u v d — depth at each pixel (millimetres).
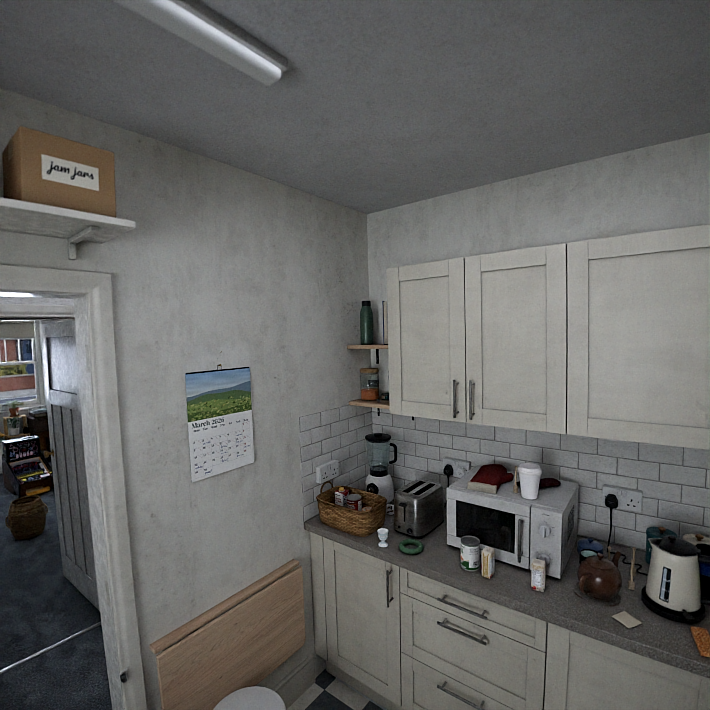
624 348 1360
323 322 2104
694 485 1498
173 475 1467
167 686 1378
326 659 2025
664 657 1086
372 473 2214
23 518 3568
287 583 1838
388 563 1736
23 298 2147
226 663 1575
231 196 1647
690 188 1451
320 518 1996
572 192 1706
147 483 1391
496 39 946
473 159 1646
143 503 1380
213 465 1591
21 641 2333
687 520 1517
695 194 1443
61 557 3021
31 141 926
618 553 1417
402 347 1923
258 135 1398
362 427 2382
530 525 1508
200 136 1386
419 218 2176
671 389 1283
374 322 2408
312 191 1978
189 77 1058
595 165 1643
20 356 6155
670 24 880
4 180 1021
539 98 1201
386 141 1474
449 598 1568
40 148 941
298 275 1957
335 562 1948
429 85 1133
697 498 1493
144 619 1379
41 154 943
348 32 917
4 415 5858
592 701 1254
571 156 1621
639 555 1580
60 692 1979
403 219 2238
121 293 1316
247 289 1720
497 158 1638
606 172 1620
